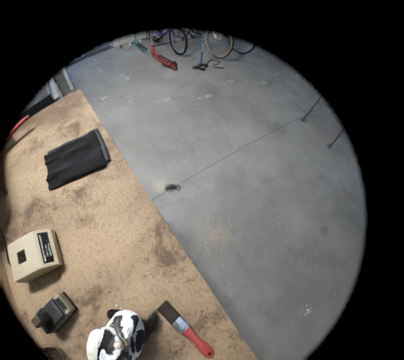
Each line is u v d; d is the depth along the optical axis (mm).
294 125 1888
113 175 583
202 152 1711
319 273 1341
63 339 417
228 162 1678
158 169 1639
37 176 582
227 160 1685
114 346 278
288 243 1425
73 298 455
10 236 507
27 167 596
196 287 473
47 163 588
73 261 489
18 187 567
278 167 1675
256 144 1763
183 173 1629
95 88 2057
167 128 1808
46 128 662
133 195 560
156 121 1841
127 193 562
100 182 574
